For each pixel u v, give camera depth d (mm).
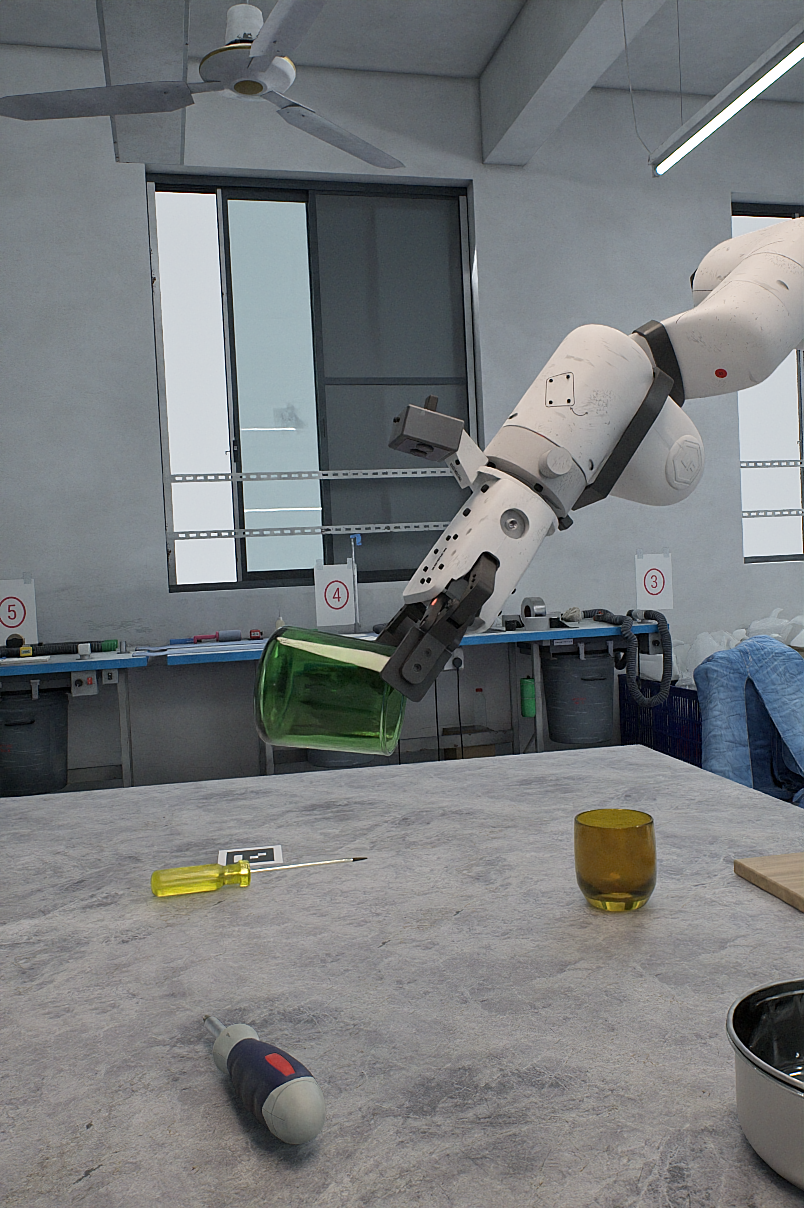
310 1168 556
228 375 4774
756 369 802
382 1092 634
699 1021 710
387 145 4785
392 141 4790
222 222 4750
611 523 5107
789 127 5298
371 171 4769
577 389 680
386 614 4837
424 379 4974
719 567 5260
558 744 5066
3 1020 767
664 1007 735
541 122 4470
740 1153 551
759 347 787
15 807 1515
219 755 4663
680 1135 571
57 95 2591
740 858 1086
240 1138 590
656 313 5140
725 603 5273
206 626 4635
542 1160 553
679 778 1494
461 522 675
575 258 5027
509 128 4516
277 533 4715
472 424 5025
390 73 4780
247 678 4685
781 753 4134
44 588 4461
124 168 4501
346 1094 634
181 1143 587
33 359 4428
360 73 4746
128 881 1110
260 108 4638
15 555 4429
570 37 3819
